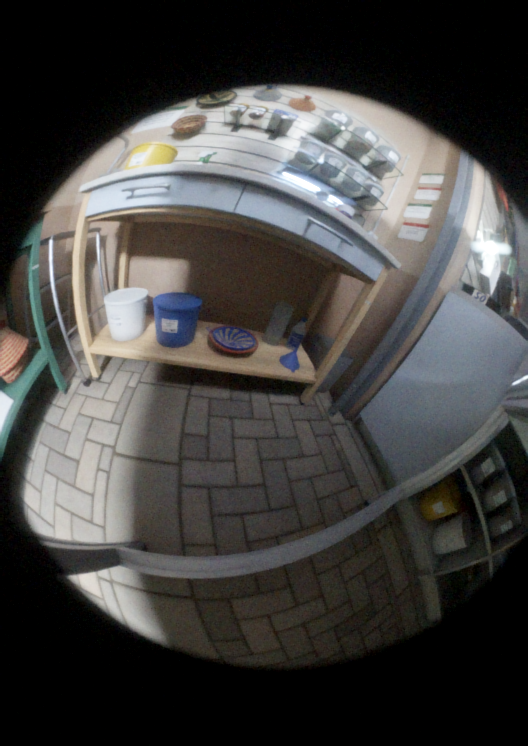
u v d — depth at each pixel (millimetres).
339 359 929
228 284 797
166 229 482
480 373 333
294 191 263
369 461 809
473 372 365
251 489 520
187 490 424
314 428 866
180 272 671
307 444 771
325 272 857
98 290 506
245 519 426
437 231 378
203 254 646
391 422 731
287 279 852
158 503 341
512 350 180
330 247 419
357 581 270
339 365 967
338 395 1103
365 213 579
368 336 912
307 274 850
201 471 498
